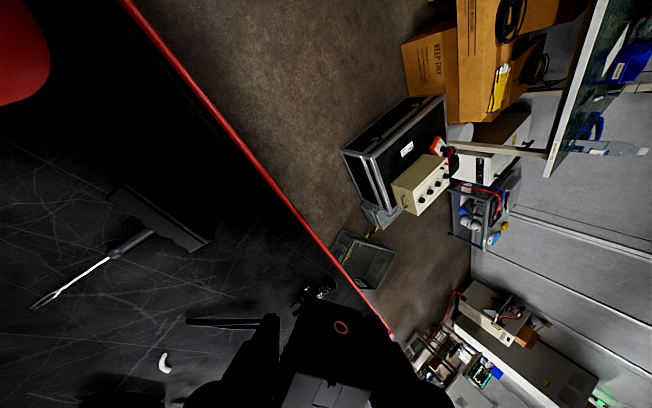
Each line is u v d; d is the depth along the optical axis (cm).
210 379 28.2
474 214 261.7
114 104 14.1
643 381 248.7
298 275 29.9
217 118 14.9
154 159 16.3
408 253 220.8
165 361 23.4
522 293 312.1
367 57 109.9
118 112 14.3
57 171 13.8
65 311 16.8
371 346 8.7
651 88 106.9
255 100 88.9
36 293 15.5
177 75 15.2
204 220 20.1
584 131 98.8
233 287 24.7
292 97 96.7
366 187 128.1
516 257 271.7
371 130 121.2
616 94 96.5
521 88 123.6
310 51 93.5
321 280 33.1
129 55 13.6
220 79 79.8
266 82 88.6
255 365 6.8
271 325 9.2
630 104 120.3
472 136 154.2
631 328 214.4
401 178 112.4
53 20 11.7
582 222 182.6
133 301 19.3
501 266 307.3
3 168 12.6
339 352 7.9
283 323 32.0
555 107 145.7
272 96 91.9
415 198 105.6
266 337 8.3
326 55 98.0
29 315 15.7
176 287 21.0
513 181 188.9
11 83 8.6
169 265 19.9
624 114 124.4
